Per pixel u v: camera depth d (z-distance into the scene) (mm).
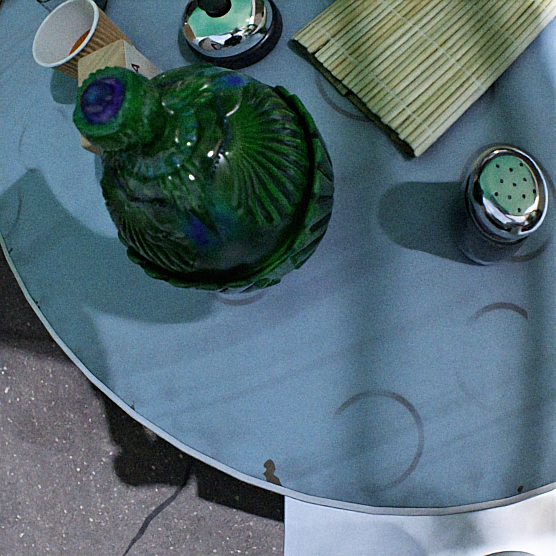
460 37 205
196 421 298
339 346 255
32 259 375
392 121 230
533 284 195
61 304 357
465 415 214
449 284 223
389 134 241
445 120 213
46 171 373
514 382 199
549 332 189
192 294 303
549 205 188
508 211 142
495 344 207
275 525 990
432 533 279
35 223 376
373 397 243
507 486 195
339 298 256
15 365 1415
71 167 359
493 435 204
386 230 243
